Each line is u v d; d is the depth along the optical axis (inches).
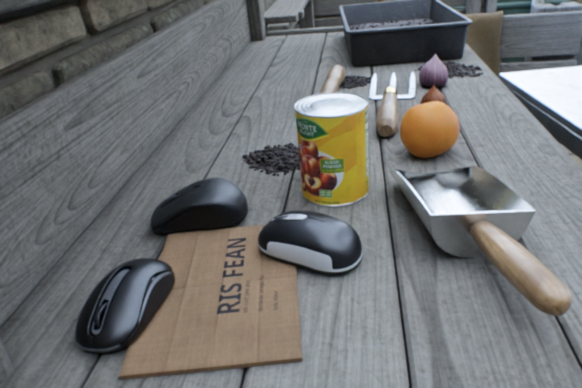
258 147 27.00
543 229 18.03
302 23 97.08
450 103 30.80
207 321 14.89
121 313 14.24
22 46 17.99
